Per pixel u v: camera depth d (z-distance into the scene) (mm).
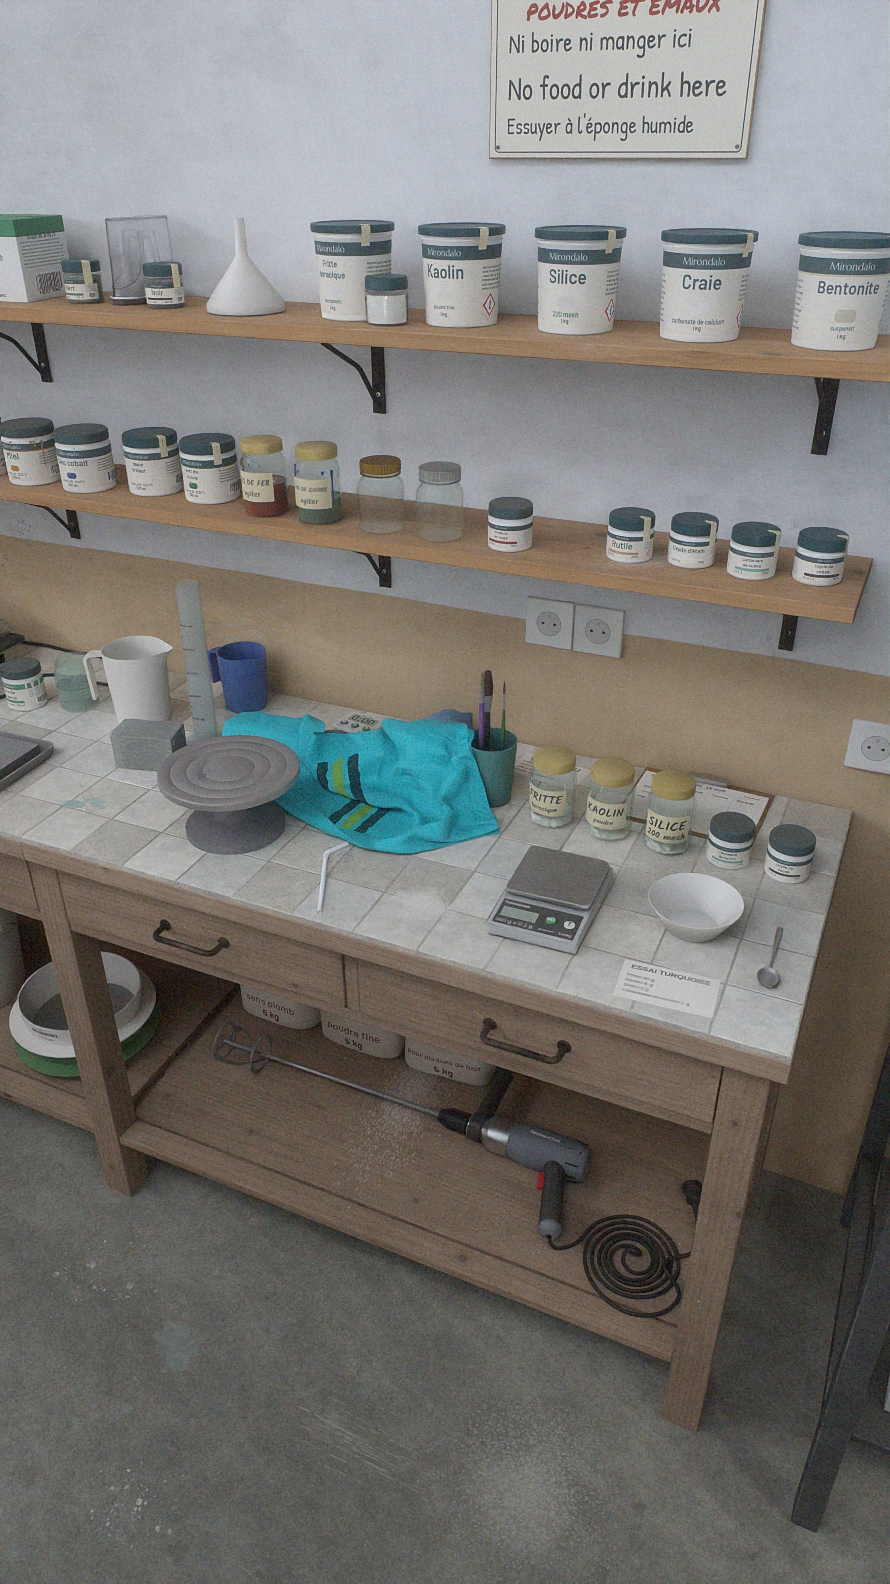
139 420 2013
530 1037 1521
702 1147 2094
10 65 1785
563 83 1459
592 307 1442
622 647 1829
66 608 2320
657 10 1377
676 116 1423
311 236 1713
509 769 1775
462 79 1518
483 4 1463
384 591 1970
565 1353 1921
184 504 1844
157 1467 1761
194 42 1645
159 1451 1783
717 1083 1420
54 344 2011
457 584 1901
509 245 1597
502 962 1469
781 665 1730
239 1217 2167
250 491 1756
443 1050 2199
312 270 1739
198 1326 1969
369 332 1516
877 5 1295
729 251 1341
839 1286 2029
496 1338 1946
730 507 1645
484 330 1501
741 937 1513
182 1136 2136
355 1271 2062
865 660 1671
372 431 1829
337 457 1880
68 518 2188
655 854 1686
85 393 2034
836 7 1312
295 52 1592
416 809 1761
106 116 1758
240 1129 2140
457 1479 1743
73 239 1890
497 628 1910
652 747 1896
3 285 1783
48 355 2028
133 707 2021
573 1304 1816
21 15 1737
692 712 1832
